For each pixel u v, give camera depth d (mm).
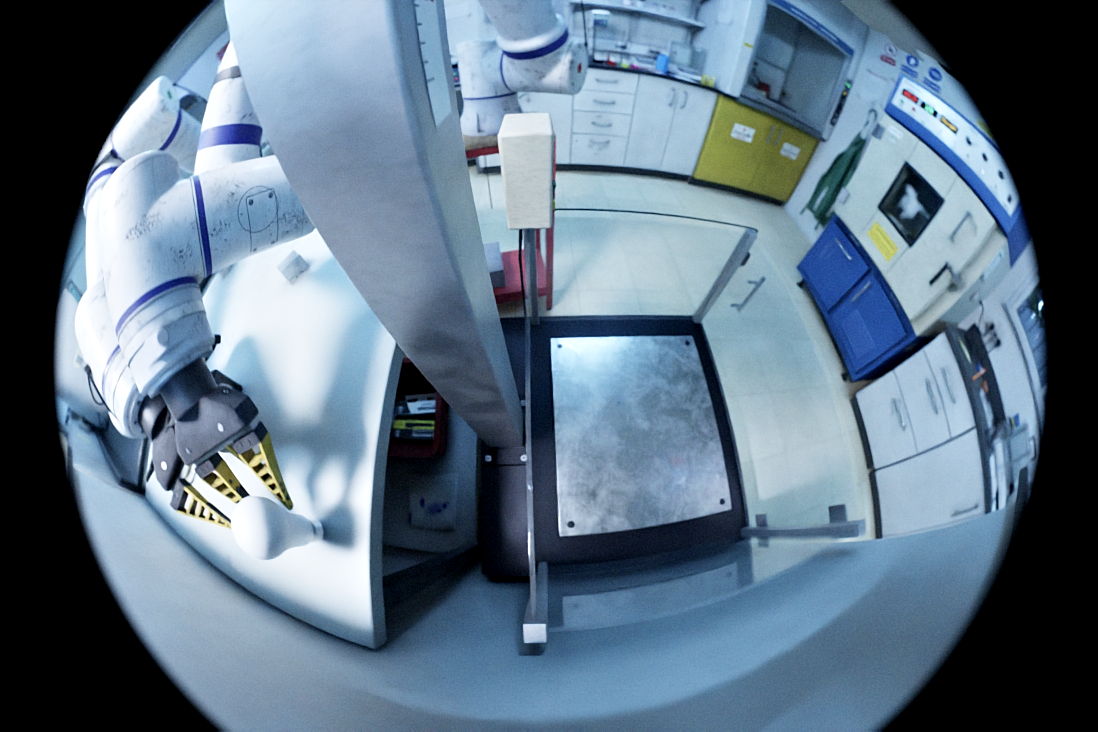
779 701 57
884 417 810
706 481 579
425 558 700
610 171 2027
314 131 72
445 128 116
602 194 1852
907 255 569
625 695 127
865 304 923
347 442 275
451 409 898
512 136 287
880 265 749
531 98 1428
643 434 636
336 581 199
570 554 530
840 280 1082
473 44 407
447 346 239
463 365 271
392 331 213
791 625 146
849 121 894
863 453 954
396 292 174
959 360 348
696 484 577
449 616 307
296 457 260
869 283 853
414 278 165
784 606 191
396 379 338
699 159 1777
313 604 178
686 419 652
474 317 208
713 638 187
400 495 760
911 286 581
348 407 295
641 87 1328
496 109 583
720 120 1419
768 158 1603
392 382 327
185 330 97
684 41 1246
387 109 75
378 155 92
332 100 63
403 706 94
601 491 577
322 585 193
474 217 199
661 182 2008
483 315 239
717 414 677
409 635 224
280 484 171
